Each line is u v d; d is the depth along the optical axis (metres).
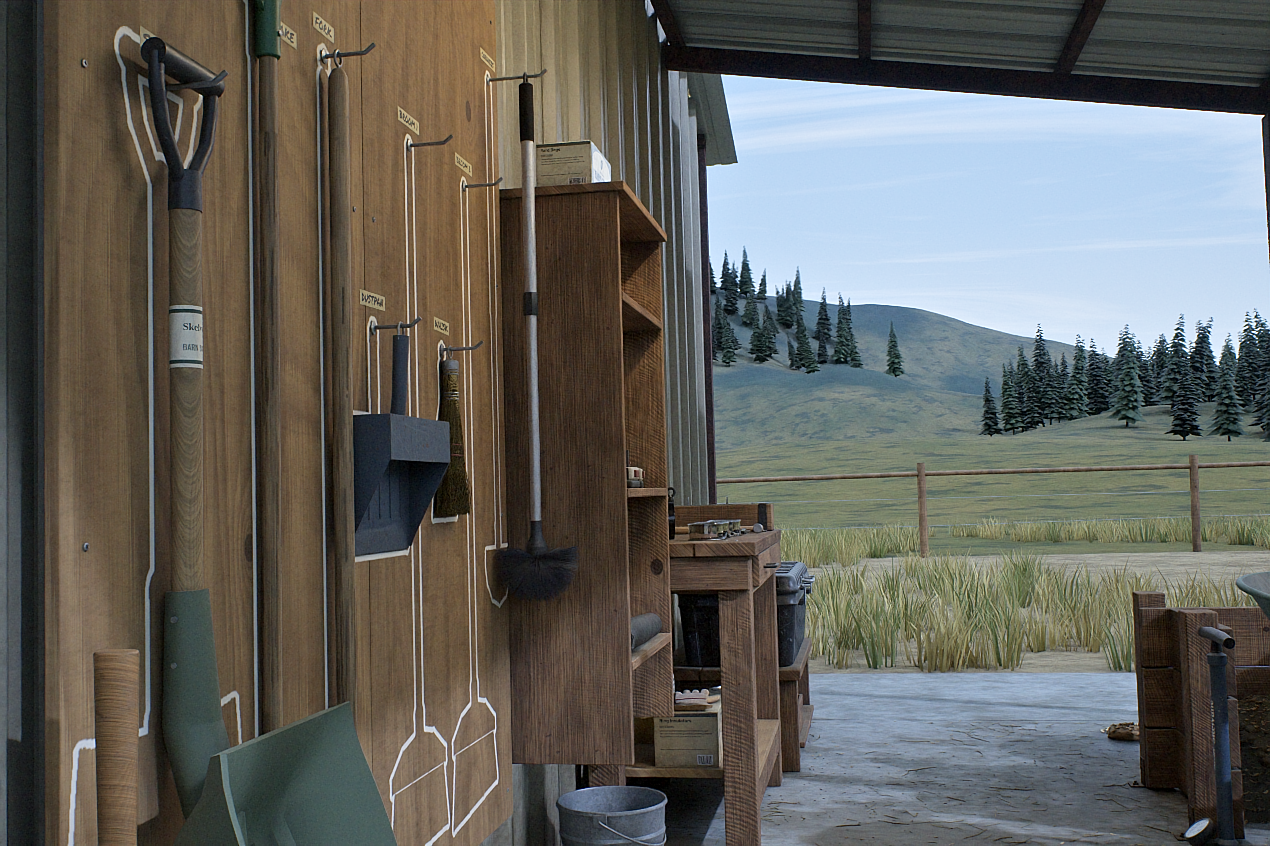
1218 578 12.138
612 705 2.721
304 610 1.755
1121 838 3.446
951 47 5.255
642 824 2.918
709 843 3.512
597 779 3.406
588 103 4.032
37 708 1.268
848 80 5.369
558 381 2.778
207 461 1.512
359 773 1.517
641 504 3.310
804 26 5.243
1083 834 3.496
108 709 1.138
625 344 3.339
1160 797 3.877
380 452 1.882
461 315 2.495
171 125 1.460
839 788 4.110
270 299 1.641
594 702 2.728
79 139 1.286
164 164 1.442
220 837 1.218
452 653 2.365
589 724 2.728
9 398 1.246
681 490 5.504
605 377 2.760
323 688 1.806
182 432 1.397
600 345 2.765
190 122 1.502
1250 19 4.568
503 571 2.644
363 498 1.883
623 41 4.672
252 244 1.644
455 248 2.473
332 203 1.860
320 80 1.875
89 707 1.267
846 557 15.497
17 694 1.241
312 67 1.849
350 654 1.824
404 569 2.138
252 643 1.604
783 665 4.416
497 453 2.703
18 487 1.254
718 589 3.355
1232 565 13.847
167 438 1.427
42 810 1.265
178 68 1.403
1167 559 15.177
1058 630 7.254
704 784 4.220
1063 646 7.430
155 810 1.375
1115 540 19.724
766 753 3.665
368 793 1.516
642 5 4.999
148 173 1.409
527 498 2.777
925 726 5.122
